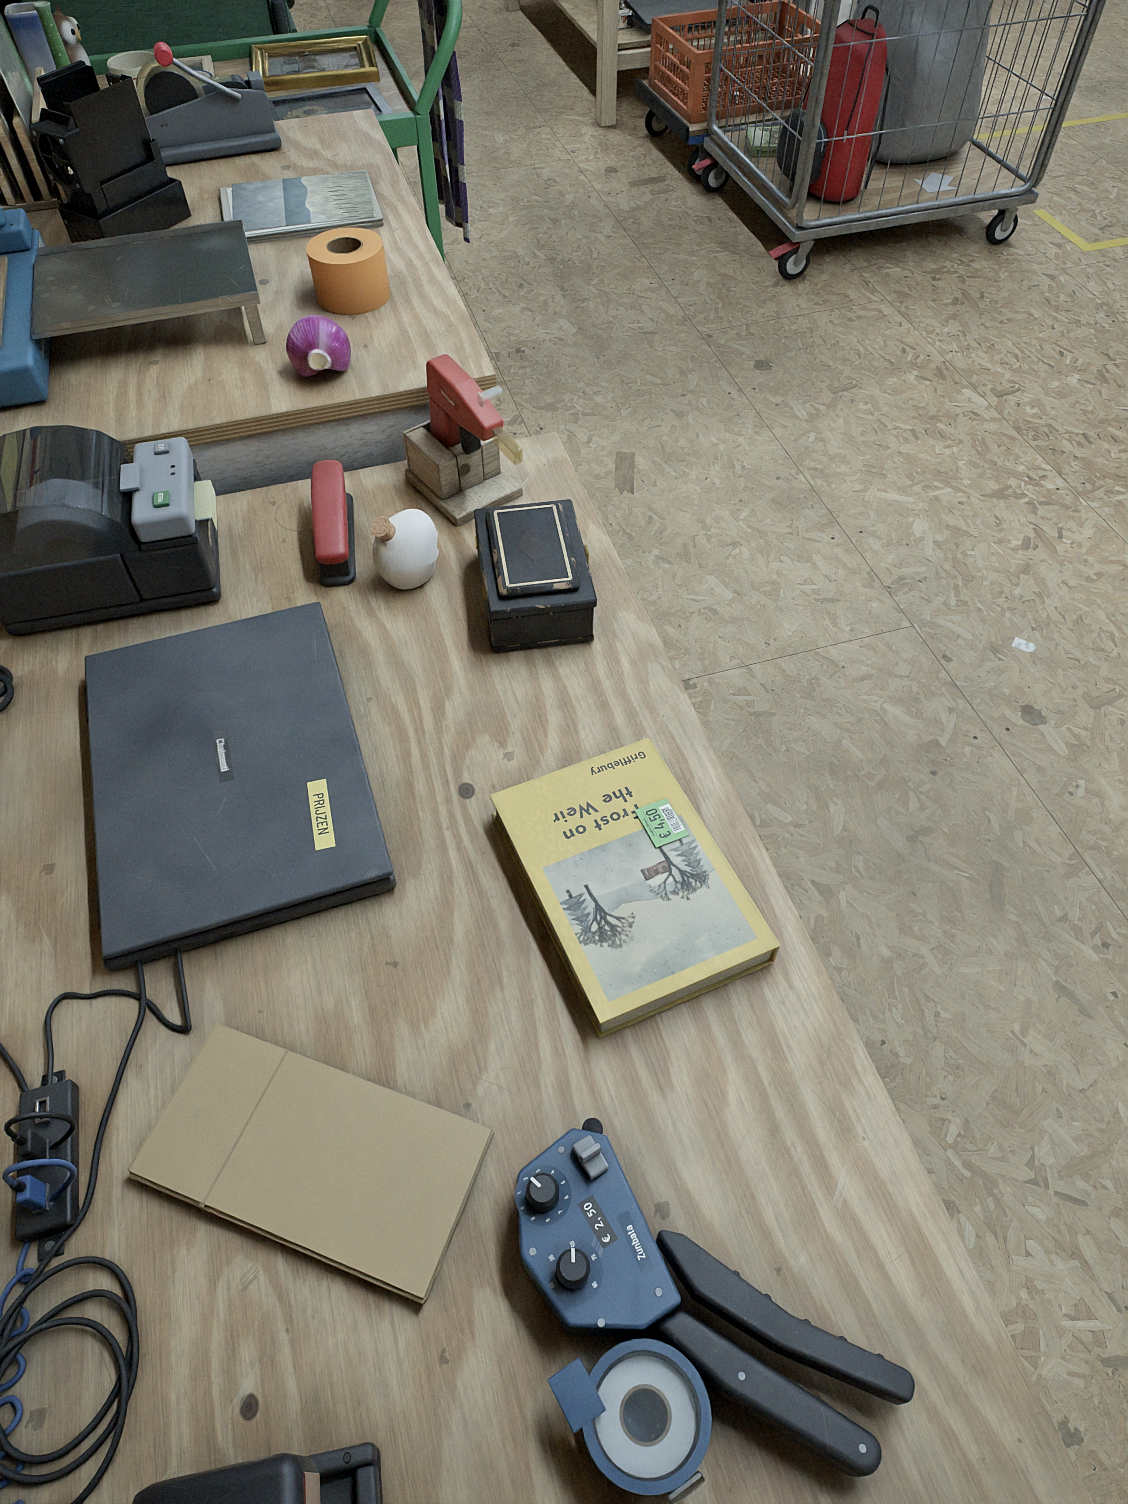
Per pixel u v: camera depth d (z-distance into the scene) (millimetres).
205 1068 701
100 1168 674
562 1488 564
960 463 2398
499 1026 732
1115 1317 1292
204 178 1438
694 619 2083
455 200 2027
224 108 1439
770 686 1967
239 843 797
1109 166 3397
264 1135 672
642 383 2623
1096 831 1751
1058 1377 1253
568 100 3804
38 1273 626
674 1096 700
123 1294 627
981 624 2065
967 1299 620
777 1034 726
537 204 3268
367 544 1063
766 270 2984
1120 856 1719
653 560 2197
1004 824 1762
